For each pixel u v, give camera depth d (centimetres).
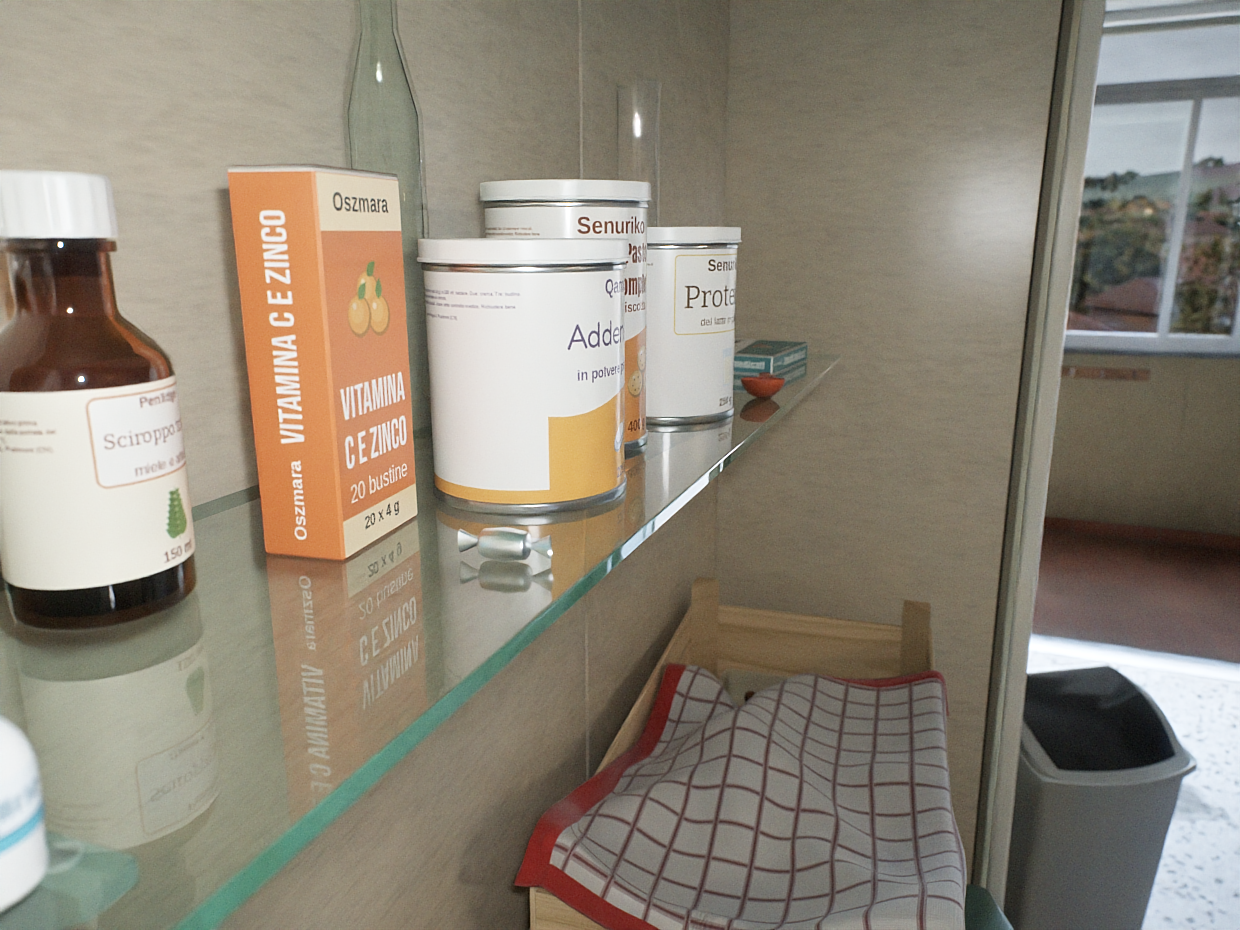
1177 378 472.8
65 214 28.2
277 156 47.1
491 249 39.2
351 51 51.8
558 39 75.3
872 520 128.5
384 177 37.5
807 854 73.9
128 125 39.1
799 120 120.5
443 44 60.1
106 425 28.8
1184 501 484.0
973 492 122.7
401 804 63.1
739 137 123.7
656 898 69.6
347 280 35.2
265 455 36.0
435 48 59.3
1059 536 499.7
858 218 120.4
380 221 37.2
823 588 133.3
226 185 44.2
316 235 33.3
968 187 115.0
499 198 50.5
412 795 64.3
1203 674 345.9
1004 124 112.1
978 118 113.0
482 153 65.7
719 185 122.9
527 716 80.8
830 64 117.7
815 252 123.3
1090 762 184.5
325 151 50.4
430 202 60.1
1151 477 487.0
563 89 76.9
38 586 29.4
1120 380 482.2
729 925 65.2
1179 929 221.7
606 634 97.4
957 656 128.4
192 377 43.2
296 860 53.3
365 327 36.6
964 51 112.0
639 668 108.7
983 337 118.1
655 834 76.6
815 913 67.0
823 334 125.3
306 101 48.8
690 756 86.8
